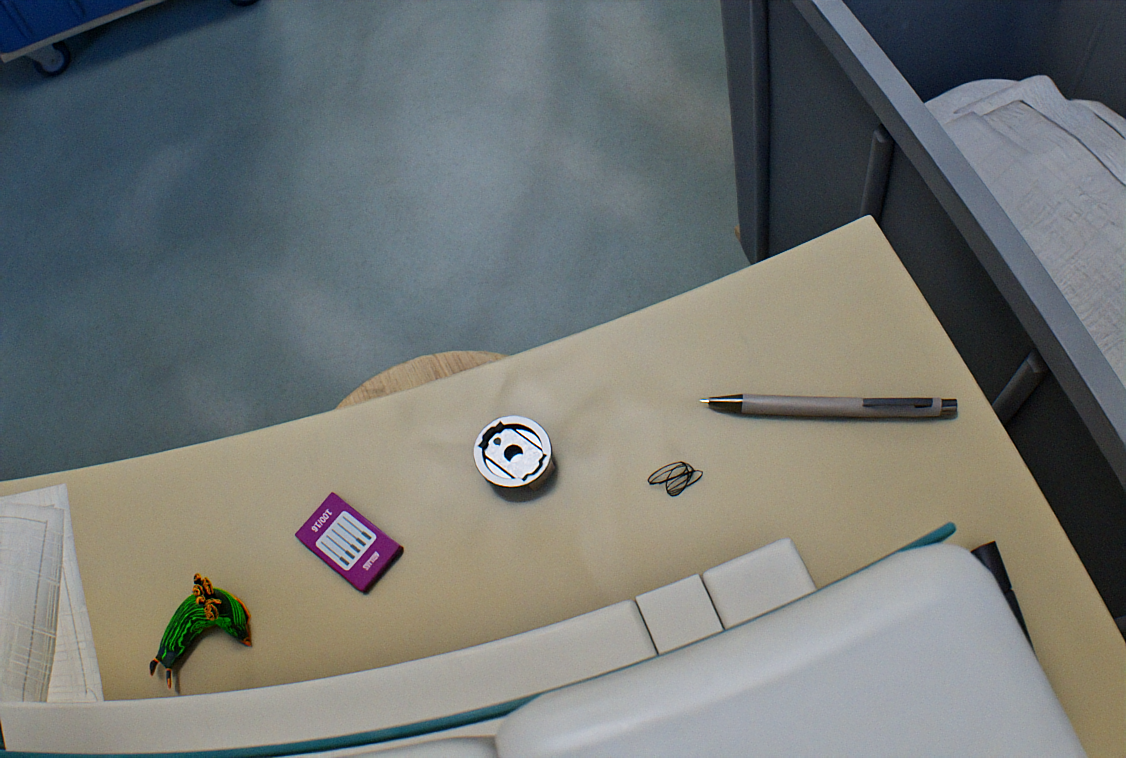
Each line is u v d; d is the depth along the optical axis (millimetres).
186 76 1762
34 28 1652
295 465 420
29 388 1239
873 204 619
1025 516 346
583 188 1451
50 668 315
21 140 1683
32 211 1533
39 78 1824
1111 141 794
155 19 1915
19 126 1716
